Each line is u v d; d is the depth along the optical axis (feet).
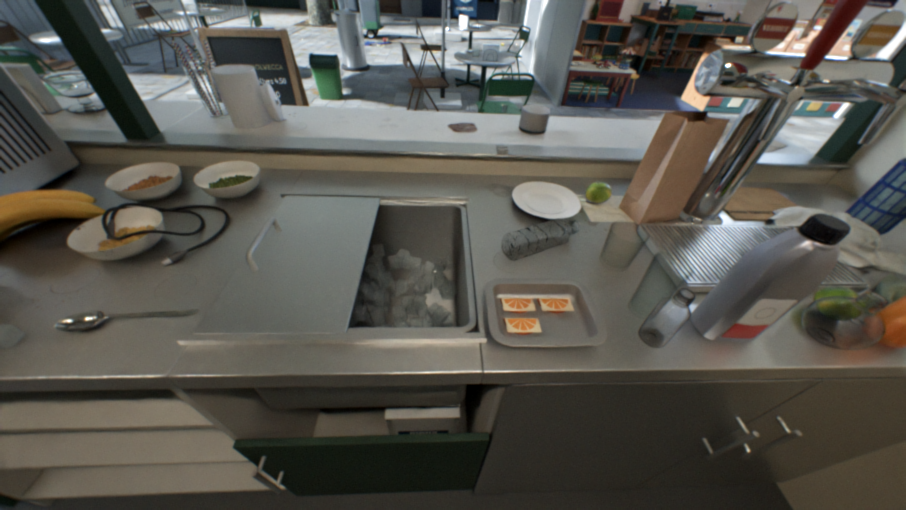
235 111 3.109
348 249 2.175
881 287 2.123
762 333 1.872
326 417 3.865
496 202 2.761
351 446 2.354
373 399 2.294
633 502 3.711
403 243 2.948
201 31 7.027
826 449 2.929
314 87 14.651
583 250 2.345
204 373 1.521
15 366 1.498
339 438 2.347
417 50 21.947
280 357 1.601
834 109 15.245
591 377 1.688
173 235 2.229
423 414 2.903
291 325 1.708
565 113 13.826
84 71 2.462
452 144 3.104
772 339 1.844
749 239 2.423
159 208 2.361
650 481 3.508
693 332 1.851
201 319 1.740
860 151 3.176
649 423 2.271
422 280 3.297
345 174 2.978
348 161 3.050
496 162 3.122
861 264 2.359
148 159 2.955
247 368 1.550
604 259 2.284
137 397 2.327
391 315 2.974
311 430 3.663
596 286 2.082
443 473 2.958
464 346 1.703
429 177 3.020
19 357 1.531
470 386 3.529
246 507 3.492
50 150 2.546
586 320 1.820
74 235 1.960
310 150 2.895
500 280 1.940
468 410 3.726
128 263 2.013
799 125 14.319
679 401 2.023
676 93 17.229
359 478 2.954
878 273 2.331
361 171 3.036
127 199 2.402
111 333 1.649
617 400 1.971
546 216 2.553
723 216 2.789
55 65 10.061
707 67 1.996
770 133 1.828
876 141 3.061
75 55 2.390
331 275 1.990
